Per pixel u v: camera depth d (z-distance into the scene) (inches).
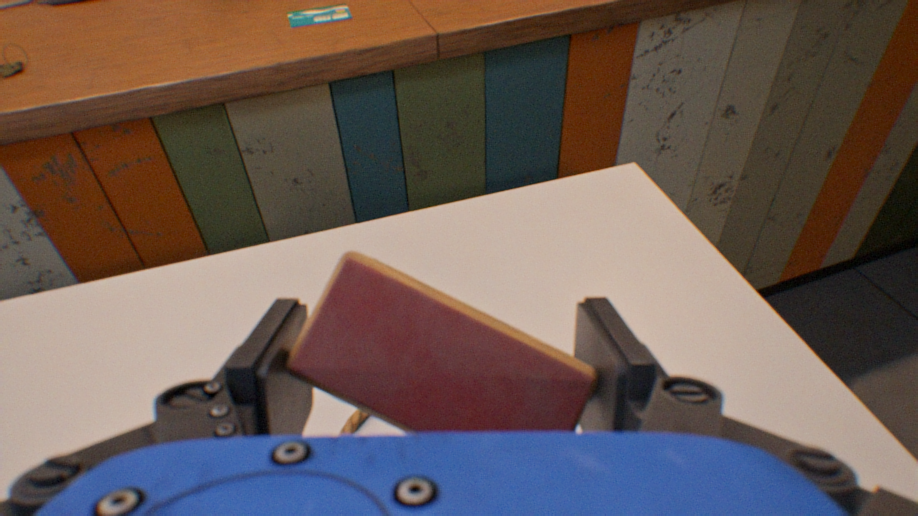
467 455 3.09
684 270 24.47
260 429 4.69
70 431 20.01
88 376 21.60
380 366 4.91
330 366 4.89
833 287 66.89
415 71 34.18
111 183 32.14
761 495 2.83
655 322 22.54
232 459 3.08
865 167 56.51
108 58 30.99
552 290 23.90
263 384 4.58
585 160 43.25
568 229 26.54
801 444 4.13
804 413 19.59
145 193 33.15
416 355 4.93
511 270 24.79
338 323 4.93
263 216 36.70
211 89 29.72
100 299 24.36
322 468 2.96
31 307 24.17
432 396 4.90
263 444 3.24
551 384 4.95
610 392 4.84
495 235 26.41
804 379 20.53
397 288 4.99
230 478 2.88
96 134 30.32
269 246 26.37
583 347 5.76
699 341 21.83
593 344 5.38
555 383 4.95
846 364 59.45
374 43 31.37
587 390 4.95
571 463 3.02
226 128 32.48
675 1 36.07
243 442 3.27
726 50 41.52
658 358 21.34
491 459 3.05
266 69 30.04
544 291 23.87
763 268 61.48
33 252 33.06
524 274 24.60
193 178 33.61
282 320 5.34
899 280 67.34
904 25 46.22
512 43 33.96
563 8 33.91
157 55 31.09
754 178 51.65
